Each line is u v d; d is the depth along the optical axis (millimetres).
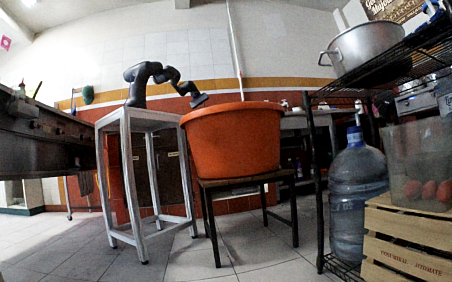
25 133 700
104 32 2353
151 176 1444
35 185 1843
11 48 2022
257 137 898
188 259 934
